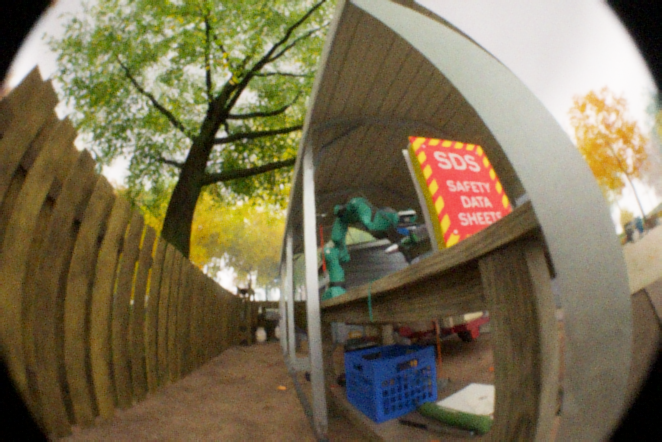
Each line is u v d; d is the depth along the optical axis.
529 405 0.117
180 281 1.808
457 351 2.157
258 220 33.629
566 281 0.085
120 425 0.353
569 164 0.084
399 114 2.196
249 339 4.617
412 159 0.499
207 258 21.233
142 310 1.036
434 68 1.639
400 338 2.180
